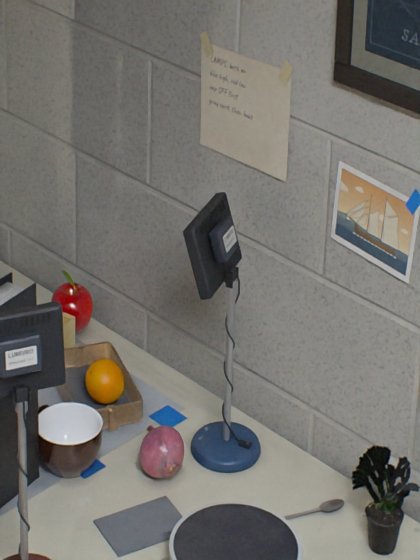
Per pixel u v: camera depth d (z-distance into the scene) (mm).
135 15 2520
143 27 2513
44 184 2826
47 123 2772
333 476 2401
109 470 2391
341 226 2292
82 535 2250
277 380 2488
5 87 2842
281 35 2289
